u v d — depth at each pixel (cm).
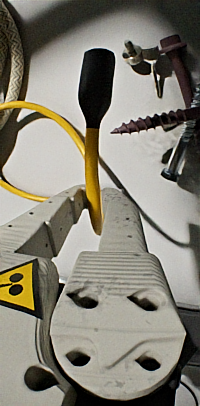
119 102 19.0
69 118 20.5
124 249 6.9
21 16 17.1
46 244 8.7
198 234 22.8
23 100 20.6
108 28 16.4
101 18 16.2
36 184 24.3
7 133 22.4
